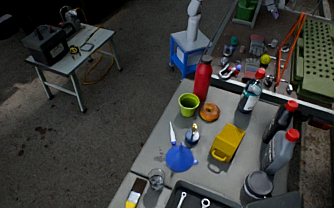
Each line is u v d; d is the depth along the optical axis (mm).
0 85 2173
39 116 1922
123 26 2922
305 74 1276
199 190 739
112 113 1954
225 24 1796
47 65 1632
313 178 1570
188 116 995
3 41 2689
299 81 1309
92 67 2346
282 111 792
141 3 3378
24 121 1884
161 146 901
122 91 2132
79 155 1681
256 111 1027
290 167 1628
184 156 815
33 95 2086
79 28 1941
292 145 696
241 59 1492
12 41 2688
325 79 1250
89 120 1900
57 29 1599
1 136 1777
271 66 1449
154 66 2382
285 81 1346
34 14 2090
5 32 1828
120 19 3045
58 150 1706
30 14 2114
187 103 1018
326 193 1495
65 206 1433
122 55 2505
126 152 1704
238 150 891
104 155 1684
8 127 1840
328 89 1212
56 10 2278
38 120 1893
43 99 2054
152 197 767
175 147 864
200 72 917
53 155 1676
